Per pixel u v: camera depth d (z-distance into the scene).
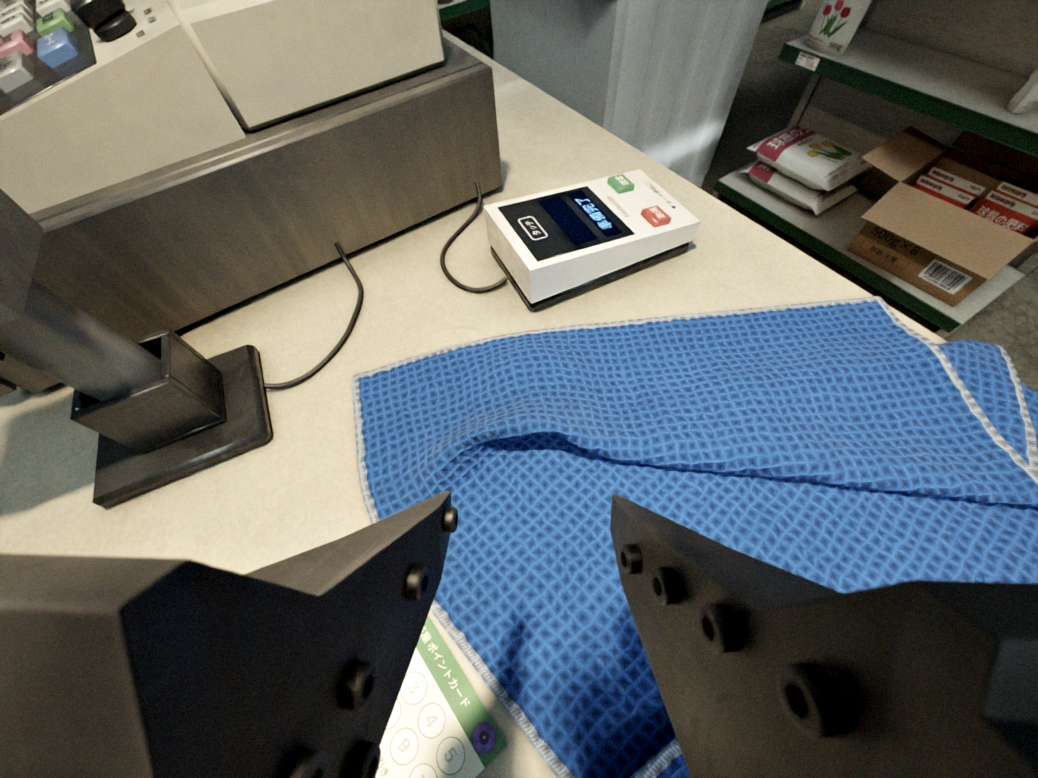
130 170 0.268
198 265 0.307
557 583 0.223
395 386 0.296
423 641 0.214
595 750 0.186
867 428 0.250
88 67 0.234
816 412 0.255
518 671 0.203
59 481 0.277
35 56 0.261
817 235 1.388
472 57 0.332
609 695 0.196
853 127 1.425
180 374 0.249
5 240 0.178
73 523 0.261
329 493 0.260
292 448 0.278
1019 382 0.262
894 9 1.207
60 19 0.264
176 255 0.295
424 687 0.204
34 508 0.268
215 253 0.308
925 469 0.229
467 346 0.310
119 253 0.276
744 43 1.291
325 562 0.062
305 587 0.054
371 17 0.280
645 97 1.229
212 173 0.273
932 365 0.266
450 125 0.336
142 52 0.236
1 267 0.170
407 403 0.288
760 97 2.101
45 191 0.254
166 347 0.250
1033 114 0.983
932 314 1.209
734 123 1.993
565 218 0.320
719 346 0.295
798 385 0.263
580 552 0.230
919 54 1.168
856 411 0.256
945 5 1.124
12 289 0.172
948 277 1.169
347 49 0.285
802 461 0.234
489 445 0.256
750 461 0.237
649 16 1.049
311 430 0.285
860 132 1.415
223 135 0.282
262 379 0.306
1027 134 0.951
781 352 0.286
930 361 0.267
